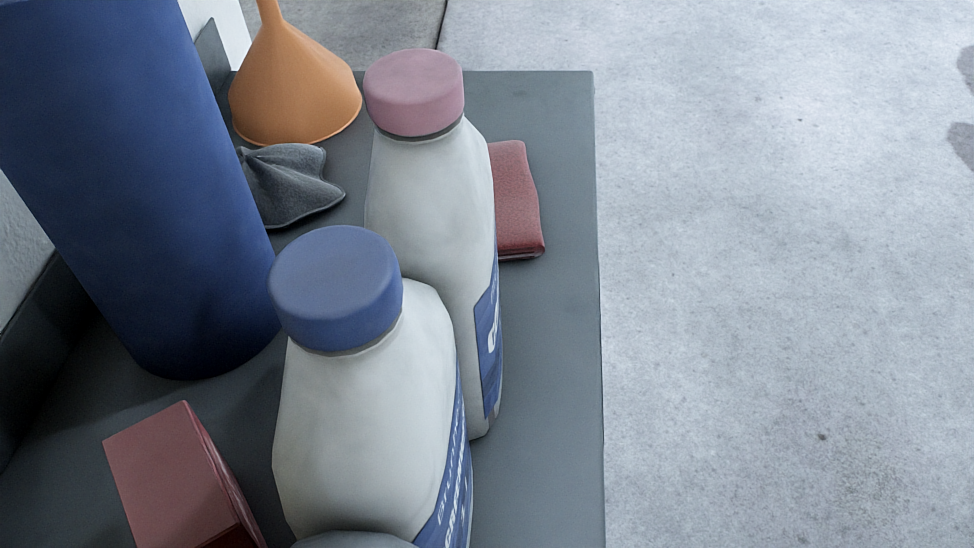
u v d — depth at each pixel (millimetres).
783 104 2194
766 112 2172
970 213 1846
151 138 380
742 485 1398
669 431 1484
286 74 657
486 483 445
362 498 264
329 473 264
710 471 1421
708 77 2310
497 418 475
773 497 1379
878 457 1421
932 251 1768
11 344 473
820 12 2533
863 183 1942
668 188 1973
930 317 1637
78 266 432
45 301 503
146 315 456
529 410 478
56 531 440
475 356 397
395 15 2689
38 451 478
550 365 500
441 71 332
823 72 2292
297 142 679
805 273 1744
